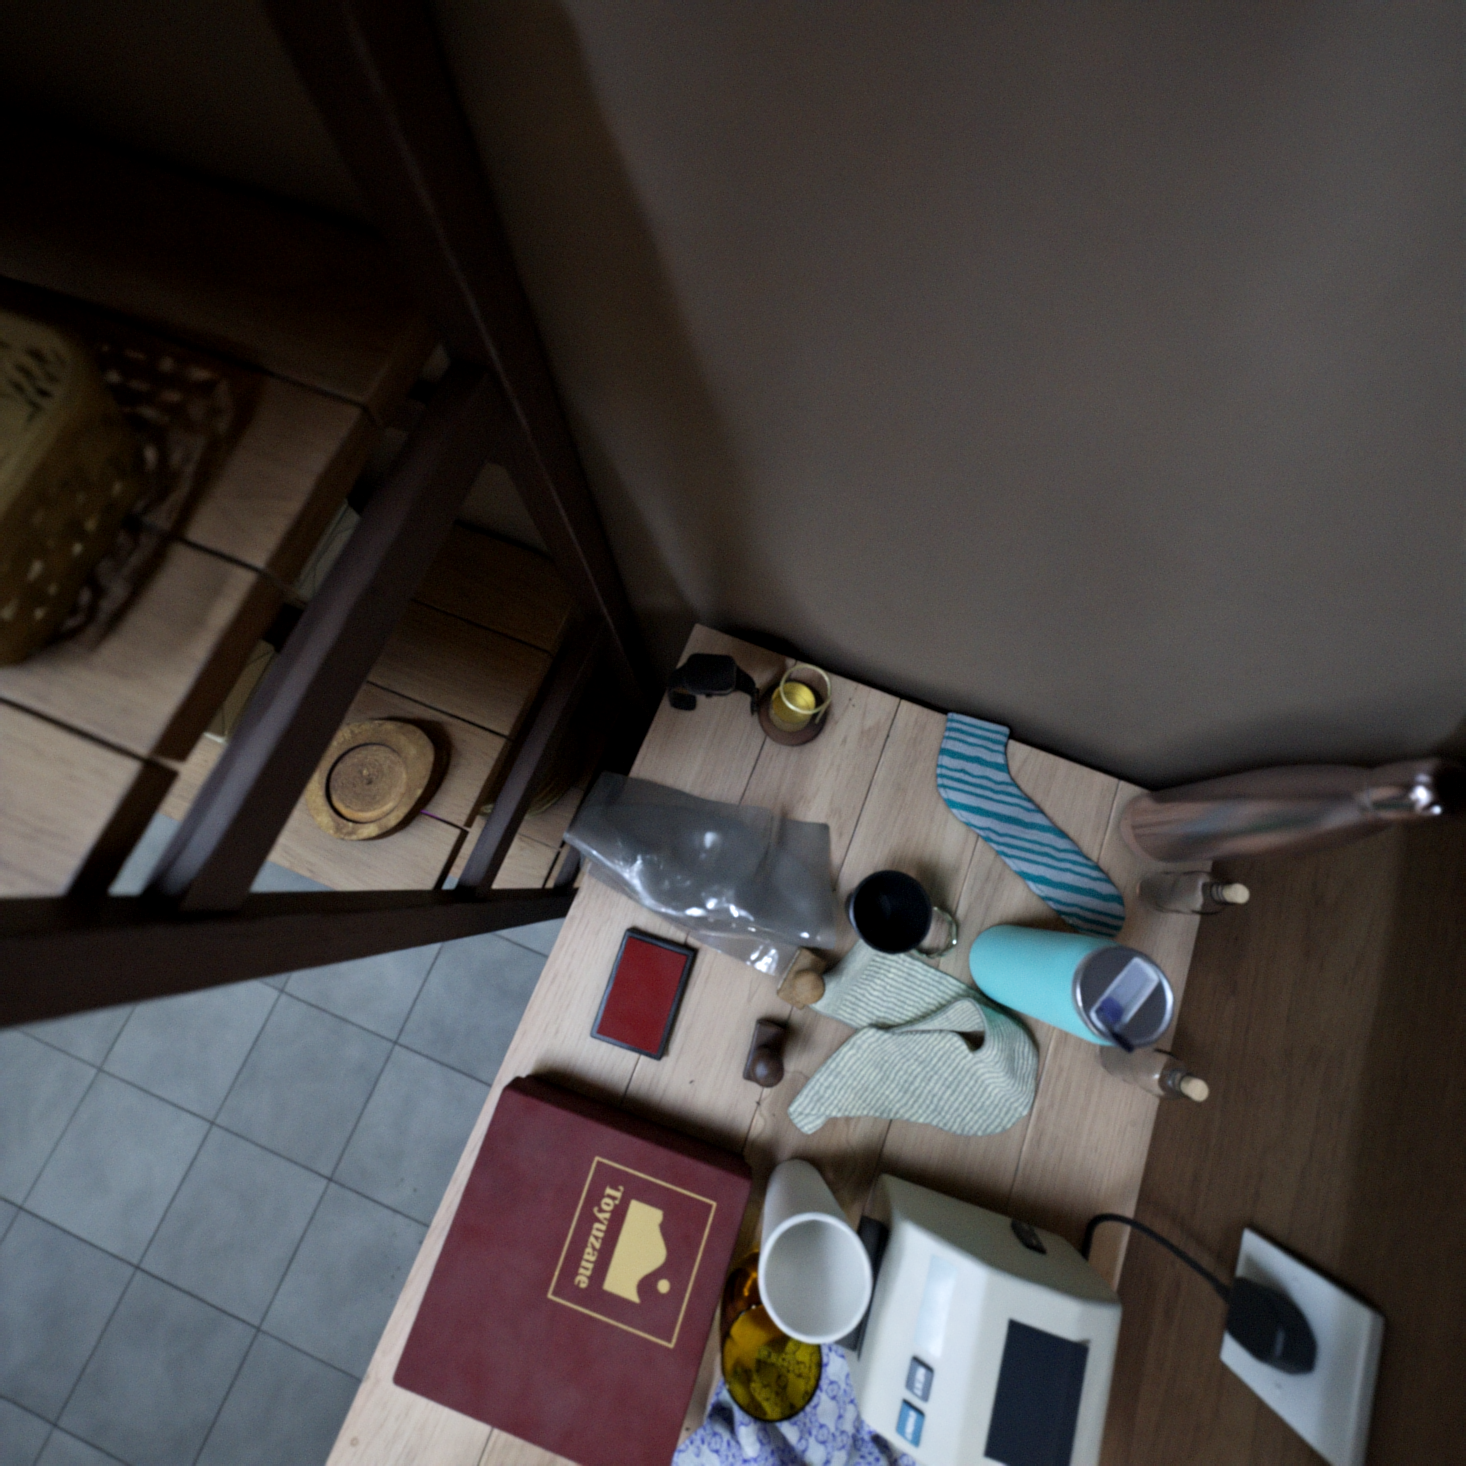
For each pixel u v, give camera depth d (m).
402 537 0.332
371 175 0.259
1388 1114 0.378
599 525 0.553
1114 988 0.412
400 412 0.480
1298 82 0.171
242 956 0.323
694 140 0.242
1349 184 0.185
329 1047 1.354
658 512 0.512
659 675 0.967
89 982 0.246
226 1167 1.304
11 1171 1.304
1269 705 0.441
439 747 0.620
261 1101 1.331
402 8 0.221
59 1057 1.353
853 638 0.592
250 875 0.318
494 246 0.306
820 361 0.315
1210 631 0.392
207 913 0.302
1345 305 0.213
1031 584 0.416
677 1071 0.558
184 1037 1.360
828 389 0.329
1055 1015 0.430
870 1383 0.432
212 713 0.299
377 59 0.219
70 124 0.358
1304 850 0.433
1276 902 0.510
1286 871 0.512
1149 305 0.235
